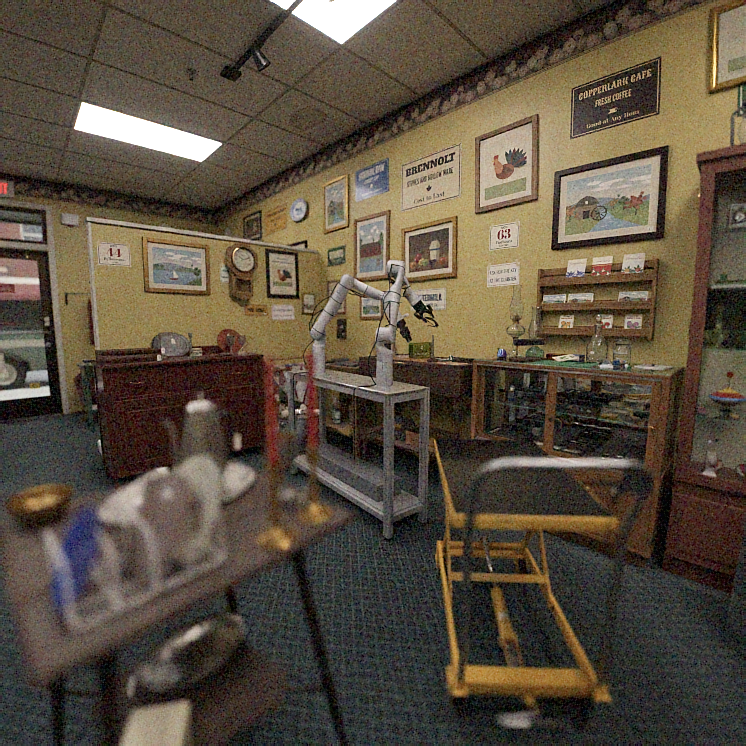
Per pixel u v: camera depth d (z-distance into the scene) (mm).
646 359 2033
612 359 2155
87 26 2106
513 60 2385
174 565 676
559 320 2321
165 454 2782
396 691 1164
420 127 2967
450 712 1093
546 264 2376
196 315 3258
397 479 2228
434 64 2548
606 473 1812
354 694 1154
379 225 3373
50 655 480
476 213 2683
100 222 2691
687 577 1655
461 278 2831
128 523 801
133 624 543
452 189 2811
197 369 2889
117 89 2744
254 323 3644
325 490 2646
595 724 1039
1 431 3990
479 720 1067
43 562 679
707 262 1505
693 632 1352
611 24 1973
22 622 533
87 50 2307
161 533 659
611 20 1970
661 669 1206
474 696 1143
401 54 2449
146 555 652
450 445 1649
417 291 3137
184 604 589
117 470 2560
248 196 5076
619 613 1470
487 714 1084
